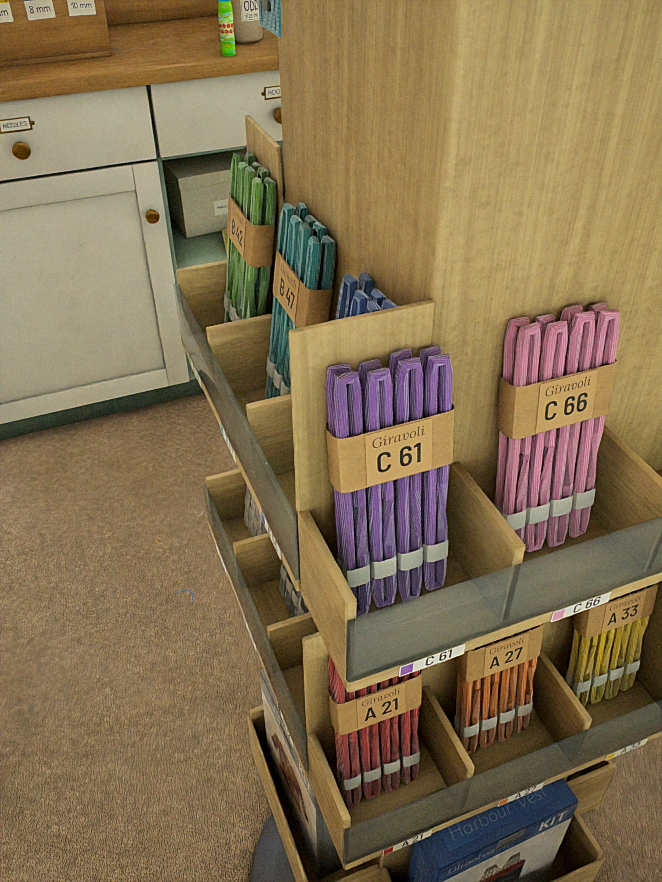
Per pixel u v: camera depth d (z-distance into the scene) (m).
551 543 0.476
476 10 0.298
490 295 0.387
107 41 1.614
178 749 1.369
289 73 0.482
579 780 0.865
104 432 2.040
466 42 0.304
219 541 0.801
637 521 0.463
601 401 0.429
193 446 1.994
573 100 0.337
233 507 0.816
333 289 0.503
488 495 0.485
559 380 0.410
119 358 1.947
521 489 0.444
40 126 1.557
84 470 1.928
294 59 0.468
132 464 1.944
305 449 0.397
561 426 0.428
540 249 0.381
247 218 0.568
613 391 0.468
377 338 0.371
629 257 0.406
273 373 0.573
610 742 0.630
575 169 0.360
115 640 1.545
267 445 0.518
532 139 0.341
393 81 0.357
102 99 1.569
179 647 1.531
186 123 1.658
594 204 0.376
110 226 1.739
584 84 0.334
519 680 0.597
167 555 1.714
